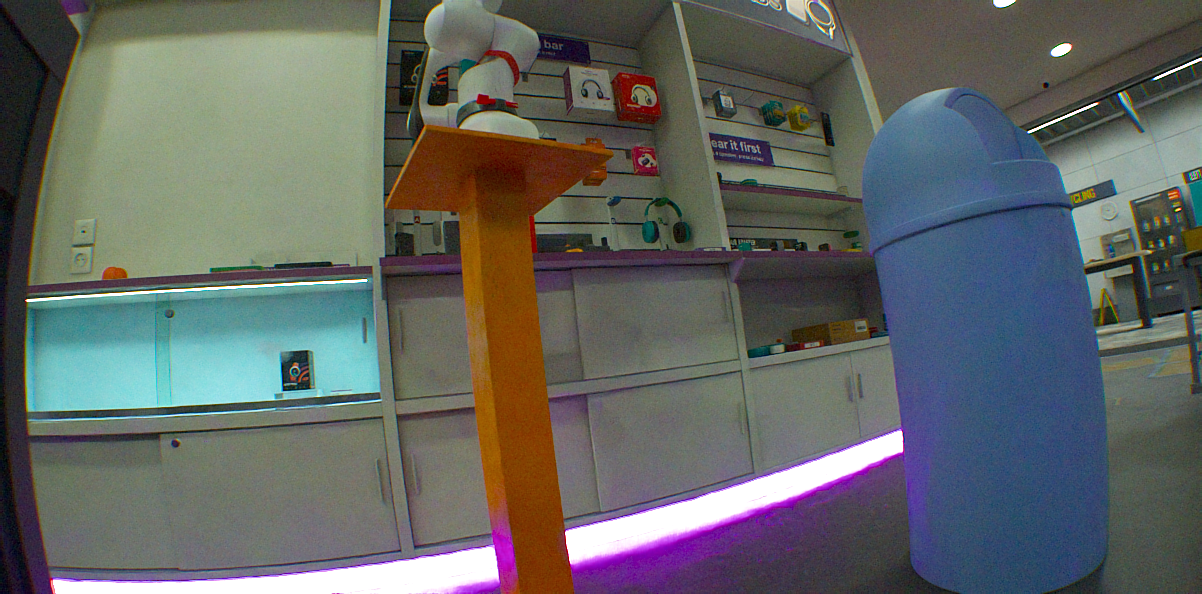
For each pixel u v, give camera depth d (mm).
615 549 1443
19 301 202
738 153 2424
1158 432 1173
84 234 1142
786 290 2399
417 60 1676
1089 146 6268
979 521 757
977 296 785
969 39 3185
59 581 821
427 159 796
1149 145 5275
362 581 1216
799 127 2564
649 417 1609
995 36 3112
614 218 1965
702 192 1941
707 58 2485
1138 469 982
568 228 1986
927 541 870
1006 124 923
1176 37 2528
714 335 1769
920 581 872
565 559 818
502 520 805
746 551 1270
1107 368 2629
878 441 2114
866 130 2489
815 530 1324
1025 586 677
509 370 834
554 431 1496
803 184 2601
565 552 821
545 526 811
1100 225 6266
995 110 919
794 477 1875
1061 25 2843
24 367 204
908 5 2833
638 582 1171
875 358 2115
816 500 1605
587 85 1956
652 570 1240
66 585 830
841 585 953
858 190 2585
